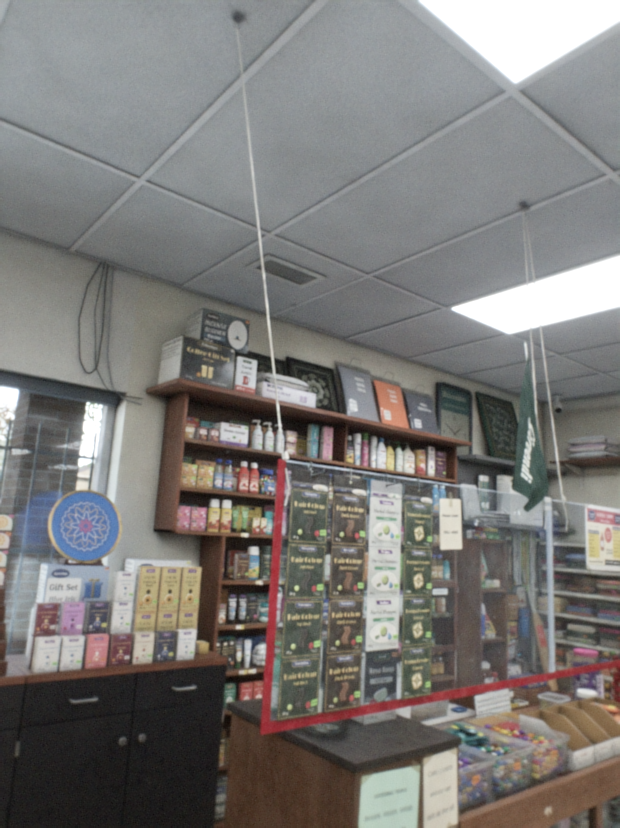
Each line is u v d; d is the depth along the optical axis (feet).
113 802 8.043
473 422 16.064
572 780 6.300
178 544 10.430
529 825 5.767
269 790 5.293
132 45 5.529
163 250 9.624
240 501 11.277
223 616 10.120
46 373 9.397
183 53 5.591
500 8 4.913
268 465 11.766
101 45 5.550
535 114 6.097
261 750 5.468
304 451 12.195
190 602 9.400
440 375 15.432
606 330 12.019
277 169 7.296
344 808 4.590
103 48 5.584
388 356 14.302
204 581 10.379
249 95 6.093
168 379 9.868
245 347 10.637
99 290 10.003
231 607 10.241
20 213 8.716
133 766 8.260
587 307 10.874
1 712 7.358
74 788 7.766
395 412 13.698
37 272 9.492
